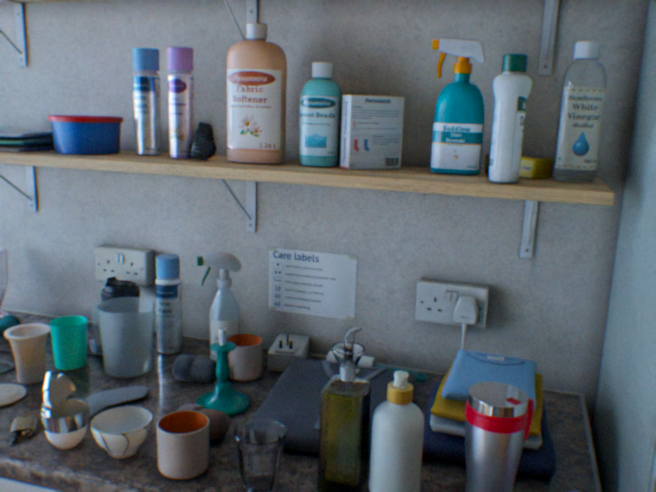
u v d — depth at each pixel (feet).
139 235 5.184
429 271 4.532
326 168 4.096
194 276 5.109
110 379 4.381
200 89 4.772
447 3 4.142
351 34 4.363
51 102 5.180
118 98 4.992
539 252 4.282
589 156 3.658
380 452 3.014
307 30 4.447
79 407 3.616
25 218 5.490
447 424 3.444
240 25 4.582
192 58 4.313
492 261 4.387
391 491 3.023
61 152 4.505
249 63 4.070
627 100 3.946
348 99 3.991
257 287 4.961
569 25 3.958
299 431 3.493
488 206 4.321
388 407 3.026
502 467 2.946
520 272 4.346
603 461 3.774
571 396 4.349
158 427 3.227
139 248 5.185
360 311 4.747
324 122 4.059
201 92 4.775
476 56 3.793
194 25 4.686
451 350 4.600
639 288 3.207
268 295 4.943
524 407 2.914
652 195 3.113
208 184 4.909
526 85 3.429
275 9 4.484
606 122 4.005
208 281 5.080
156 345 5.016
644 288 3.084
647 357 2.869
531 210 3.850
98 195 5.224
